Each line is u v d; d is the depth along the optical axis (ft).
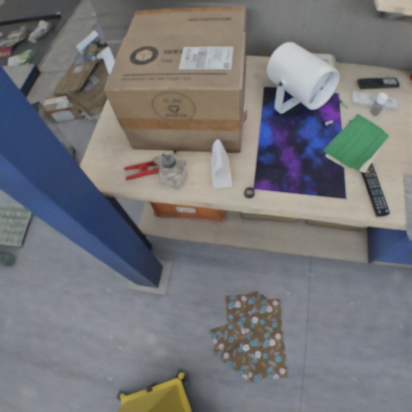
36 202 2.465
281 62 3.222
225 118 3.003
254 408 4.703
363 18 3.359
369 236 4.961
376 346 4.872
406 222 2.934
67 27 10.001
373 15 3.290
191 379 5.011
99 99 7.129
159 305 5.625
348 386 4.662
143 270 4.785
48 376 5.234
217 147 3.089
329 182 3.228
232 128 3.116
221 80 2.709
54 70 8.975
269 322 5.229
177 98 2.829
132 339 5.404
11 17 11.021
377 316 5.084
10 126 1.843
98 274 6.011
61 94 7.727
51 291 5.955
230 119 3.007
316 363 4.892
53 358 5.374
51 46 9.572
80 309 5.739
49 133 2.244
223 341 5.192
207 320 5.417
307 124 3.588
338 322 5.134
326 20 3.504
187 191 3.376
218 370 5.031
